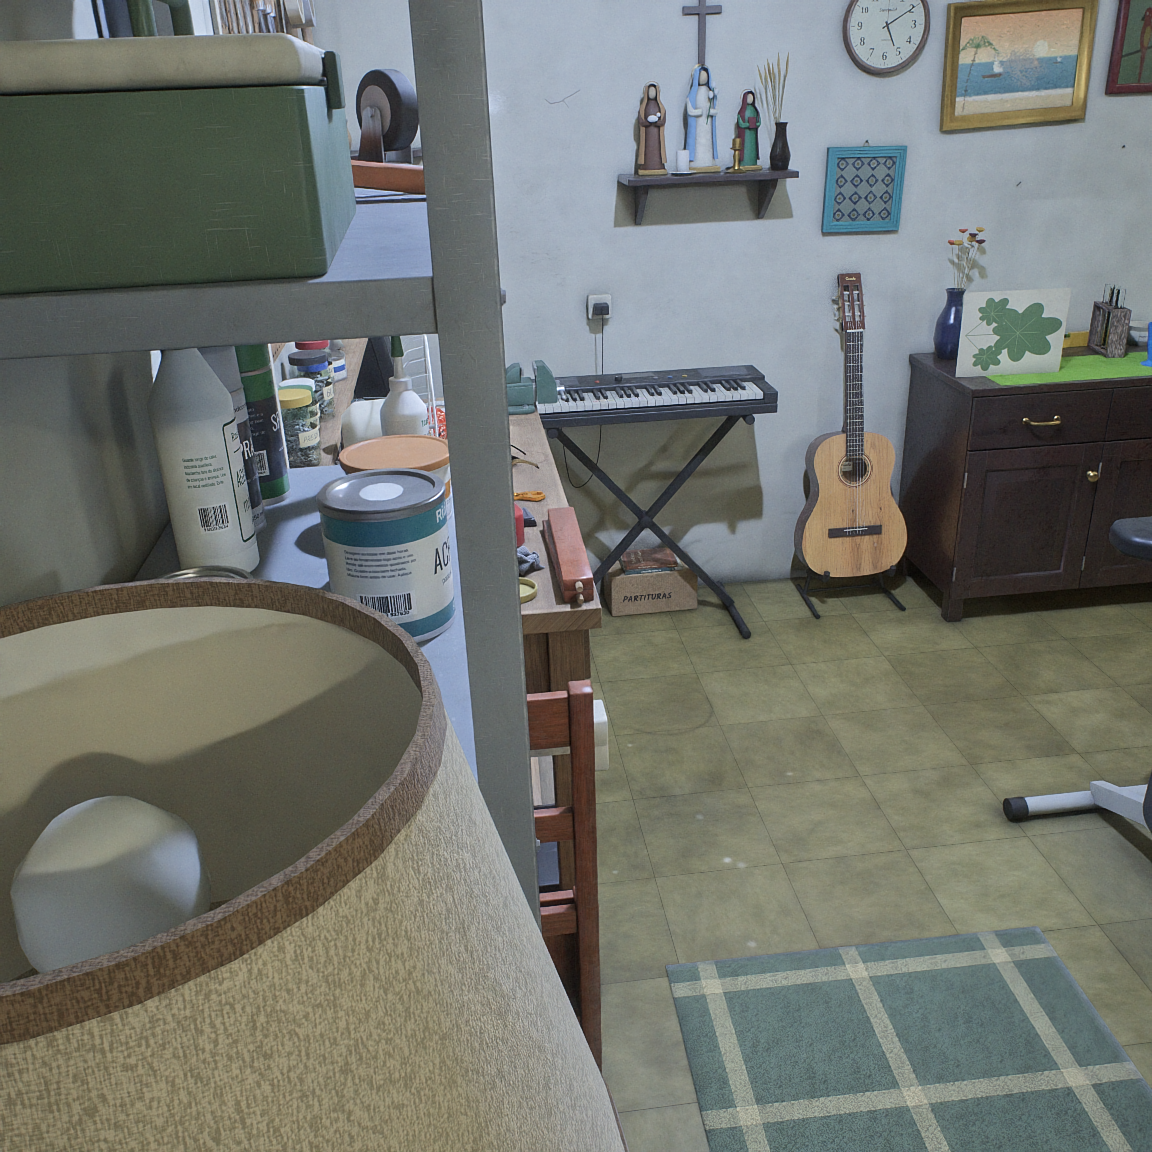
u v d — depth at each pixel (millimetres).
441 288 515
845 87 3250
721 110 3233
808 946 2254
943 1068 1962
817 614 3609
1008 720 3010
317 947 268
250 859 537
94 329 506
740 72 3196
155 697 459
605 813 2689
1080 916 2306
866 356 3607
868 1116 1877
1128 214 3518
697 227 3365
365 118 1067
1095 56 3302
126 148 487
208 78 482
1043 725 2981
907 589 3795
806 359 3585
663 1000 2135
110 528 1010
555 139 3209
